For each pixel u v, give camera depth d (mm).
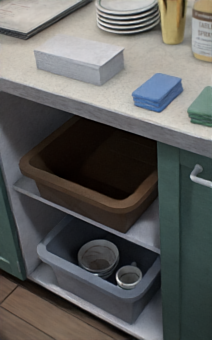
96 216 1477
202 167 1115
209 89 1133
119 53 1260
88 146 1742
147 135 1130
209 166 1102
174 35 1348
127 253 1917
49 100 1260
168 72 1257
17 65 1357
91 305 1756
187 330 1460
